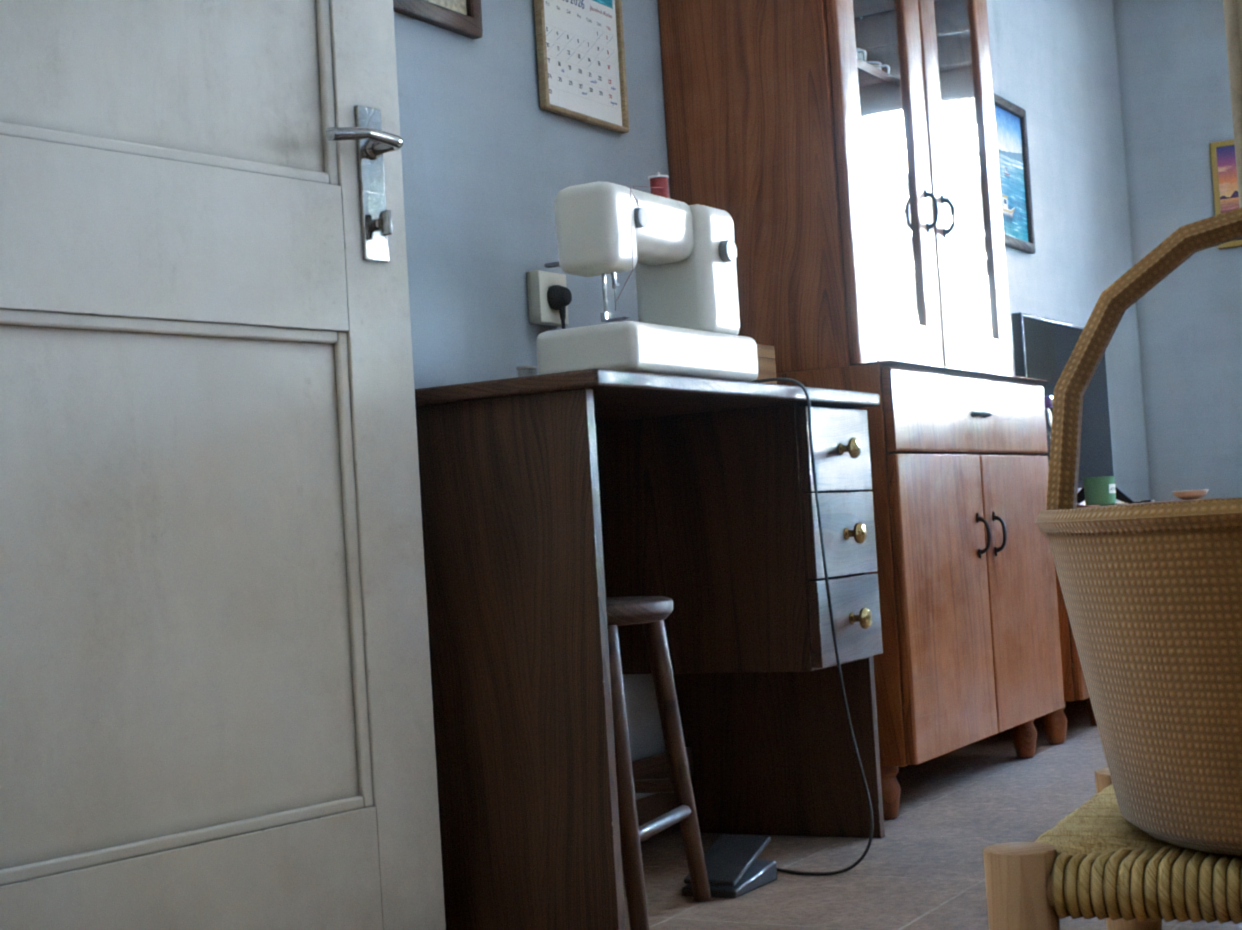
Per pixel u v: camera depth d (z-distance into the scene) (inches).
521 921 92.79
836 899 100.97
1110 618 36.21
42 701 73.72
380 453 89.30
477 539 94.18
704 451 115.53
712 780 125.49
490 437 93.78
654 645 102.10
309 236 86.57
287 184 85.68
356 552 87.75
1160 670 35.18
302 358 86.40
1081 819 40.80
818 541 112.25
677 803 102.55
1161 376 245.34
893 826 123.53
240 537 82.60
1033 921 36.15
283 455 85.01
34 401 74.44
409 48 107.02
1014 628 143.49
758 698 123.73
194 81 82.33
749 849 106.38
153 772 77.83
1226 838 34.95
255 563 83.20
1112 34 246.75
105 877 74.85
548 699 91.98
